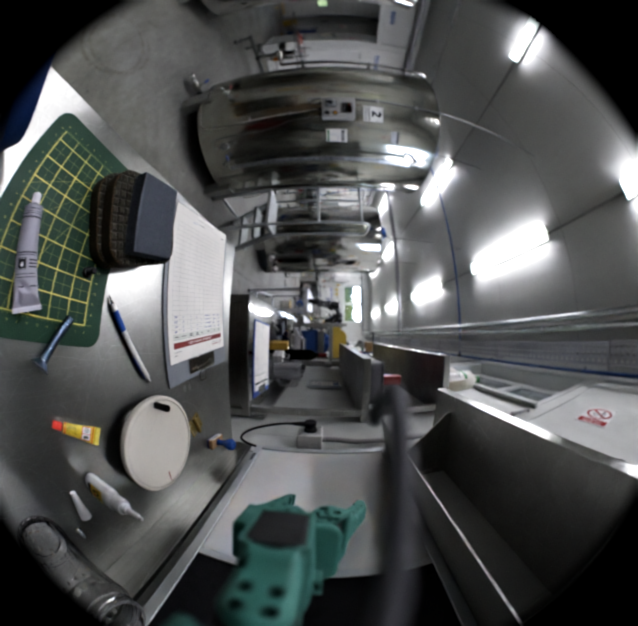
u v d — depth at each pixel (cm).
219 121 100.8
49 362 9.0
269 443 56.3
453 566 8.0
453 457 33.6
